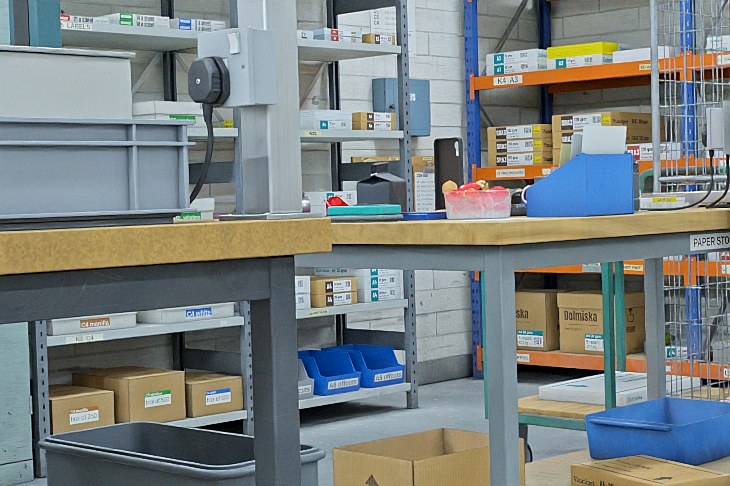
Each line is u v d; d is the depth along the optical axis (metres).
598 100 7.215
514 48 7.332
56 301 1.458
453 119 7.002
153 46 5.506
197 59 1.623
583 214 2.764
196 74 1.624
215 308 5.386
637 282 7.103
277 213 1.660
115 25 5.029
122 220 1.521
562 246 2.714
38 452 4.825
